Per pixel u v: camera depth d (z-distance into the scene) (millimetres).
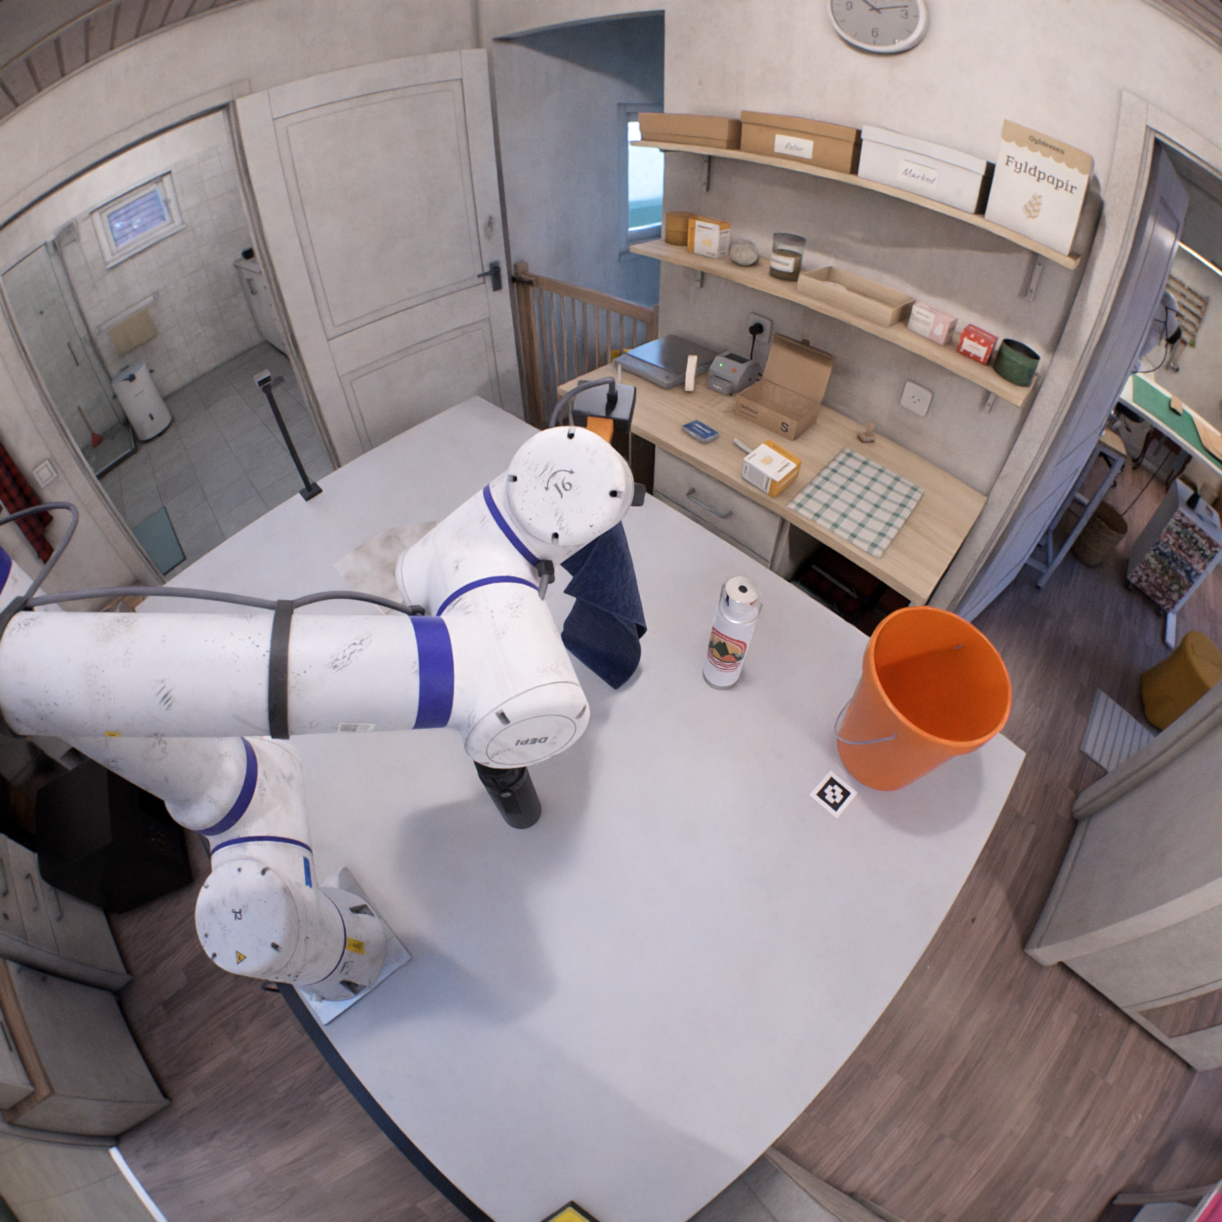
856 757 908
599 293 2043
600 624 1045
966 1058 1140
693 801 944
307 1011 695
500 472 1517
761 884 847
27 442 1172
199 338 3850
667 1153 574
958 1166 893
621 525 825
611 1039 697
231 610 1227
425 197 1723
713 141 1061
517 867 874
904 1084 1128
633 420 1524
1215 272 1714
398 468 1550
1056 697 1928
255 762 648
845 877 843
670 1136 593
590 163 2120
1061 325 919
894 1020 1266
